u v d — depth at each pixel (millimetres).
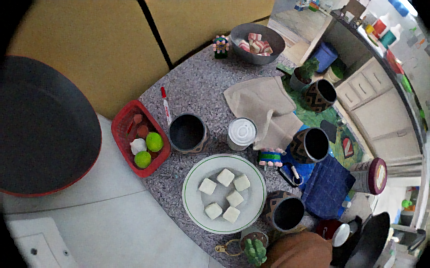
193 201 293
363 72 742
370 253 189
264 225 292
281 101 342
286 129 339
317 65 253
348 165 317
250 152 333
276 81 358
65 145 113
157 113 358
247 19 443
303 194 300
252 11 411
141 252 141
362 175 243
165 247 196
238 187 287
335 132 338
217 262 270
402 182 649
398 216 802
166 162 329
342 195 283
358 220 295
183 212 302
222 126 348
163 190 309
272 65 392
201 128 340
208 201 304
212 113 356
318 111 345
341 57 1194
